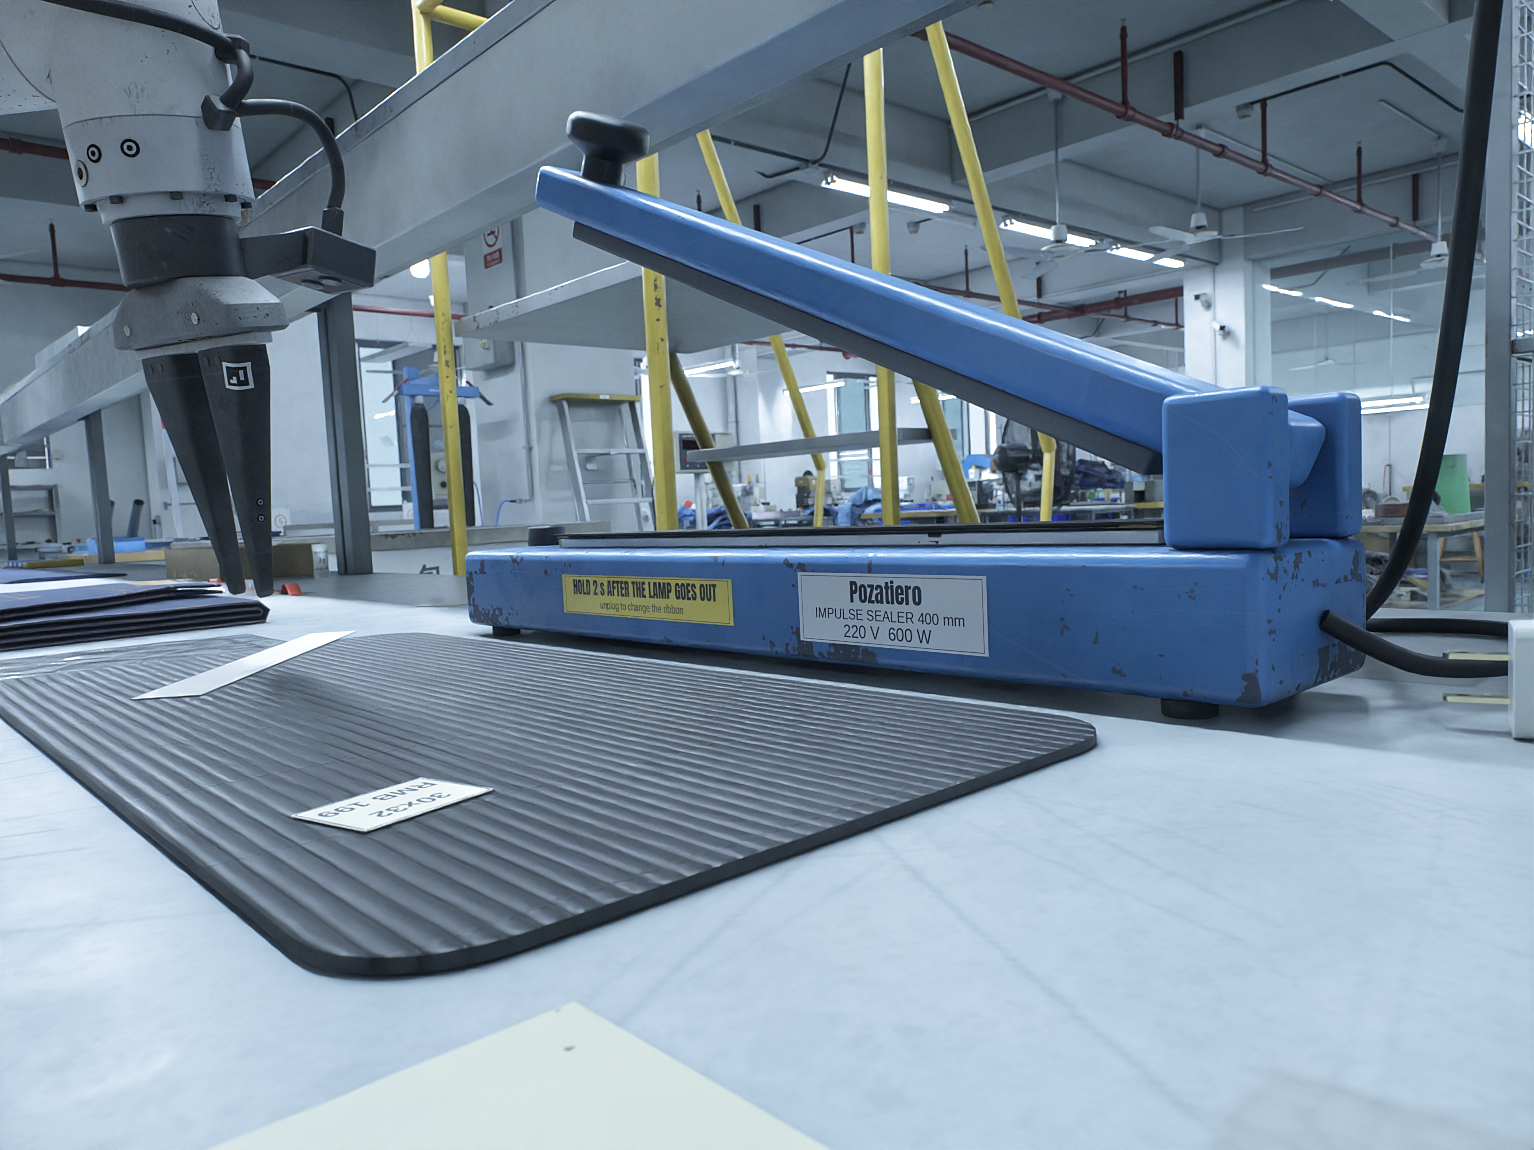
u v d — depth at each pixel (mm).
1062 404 394
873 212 1594
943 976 170
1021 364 405
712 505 15380
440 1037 158
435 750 337
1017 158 7134
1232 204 10132
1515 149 1894
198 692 478
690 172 8360
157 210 512
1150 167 8824
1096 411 383
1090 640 363
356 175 1000
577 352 5261
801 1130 130
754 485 15599
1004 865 219
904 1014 158
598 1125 131
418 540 2871
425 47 1710
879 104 1580
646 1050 149
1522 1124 124
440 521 12886
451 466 1760
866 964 175
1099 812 251
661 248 562
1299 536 375
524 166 781
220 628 837
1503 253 1901
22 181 6904
